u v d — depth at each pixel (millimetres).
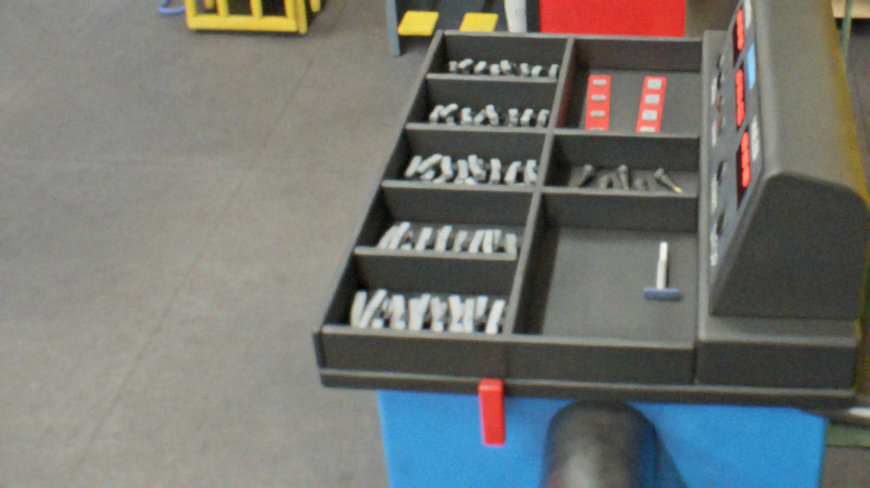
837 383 1293
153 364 2498
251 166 3155
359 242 1448
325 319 1317
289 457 2283
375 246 1518
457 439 1396
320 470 2256
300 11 3772
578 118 1791
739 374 1294
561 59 1916
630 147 1659
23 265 2776
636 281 1463
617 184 1642
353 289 1425
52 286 2712
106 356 2515
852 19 3920
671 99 1840
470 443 1398
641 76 1901
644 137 1651
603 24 2683
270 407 2398
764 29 1488
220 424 2354
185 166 3150
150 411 2379
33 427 2331
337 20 3892
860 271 1266
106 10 3942
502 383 1304
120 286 2718
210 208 2989
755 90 1388
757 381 1297
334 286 1363
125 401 2402
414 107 1721
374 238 1517
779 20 1512
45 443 2295
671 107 1820
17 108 3394
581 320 1400
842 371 1286
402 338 1296
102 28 3830
